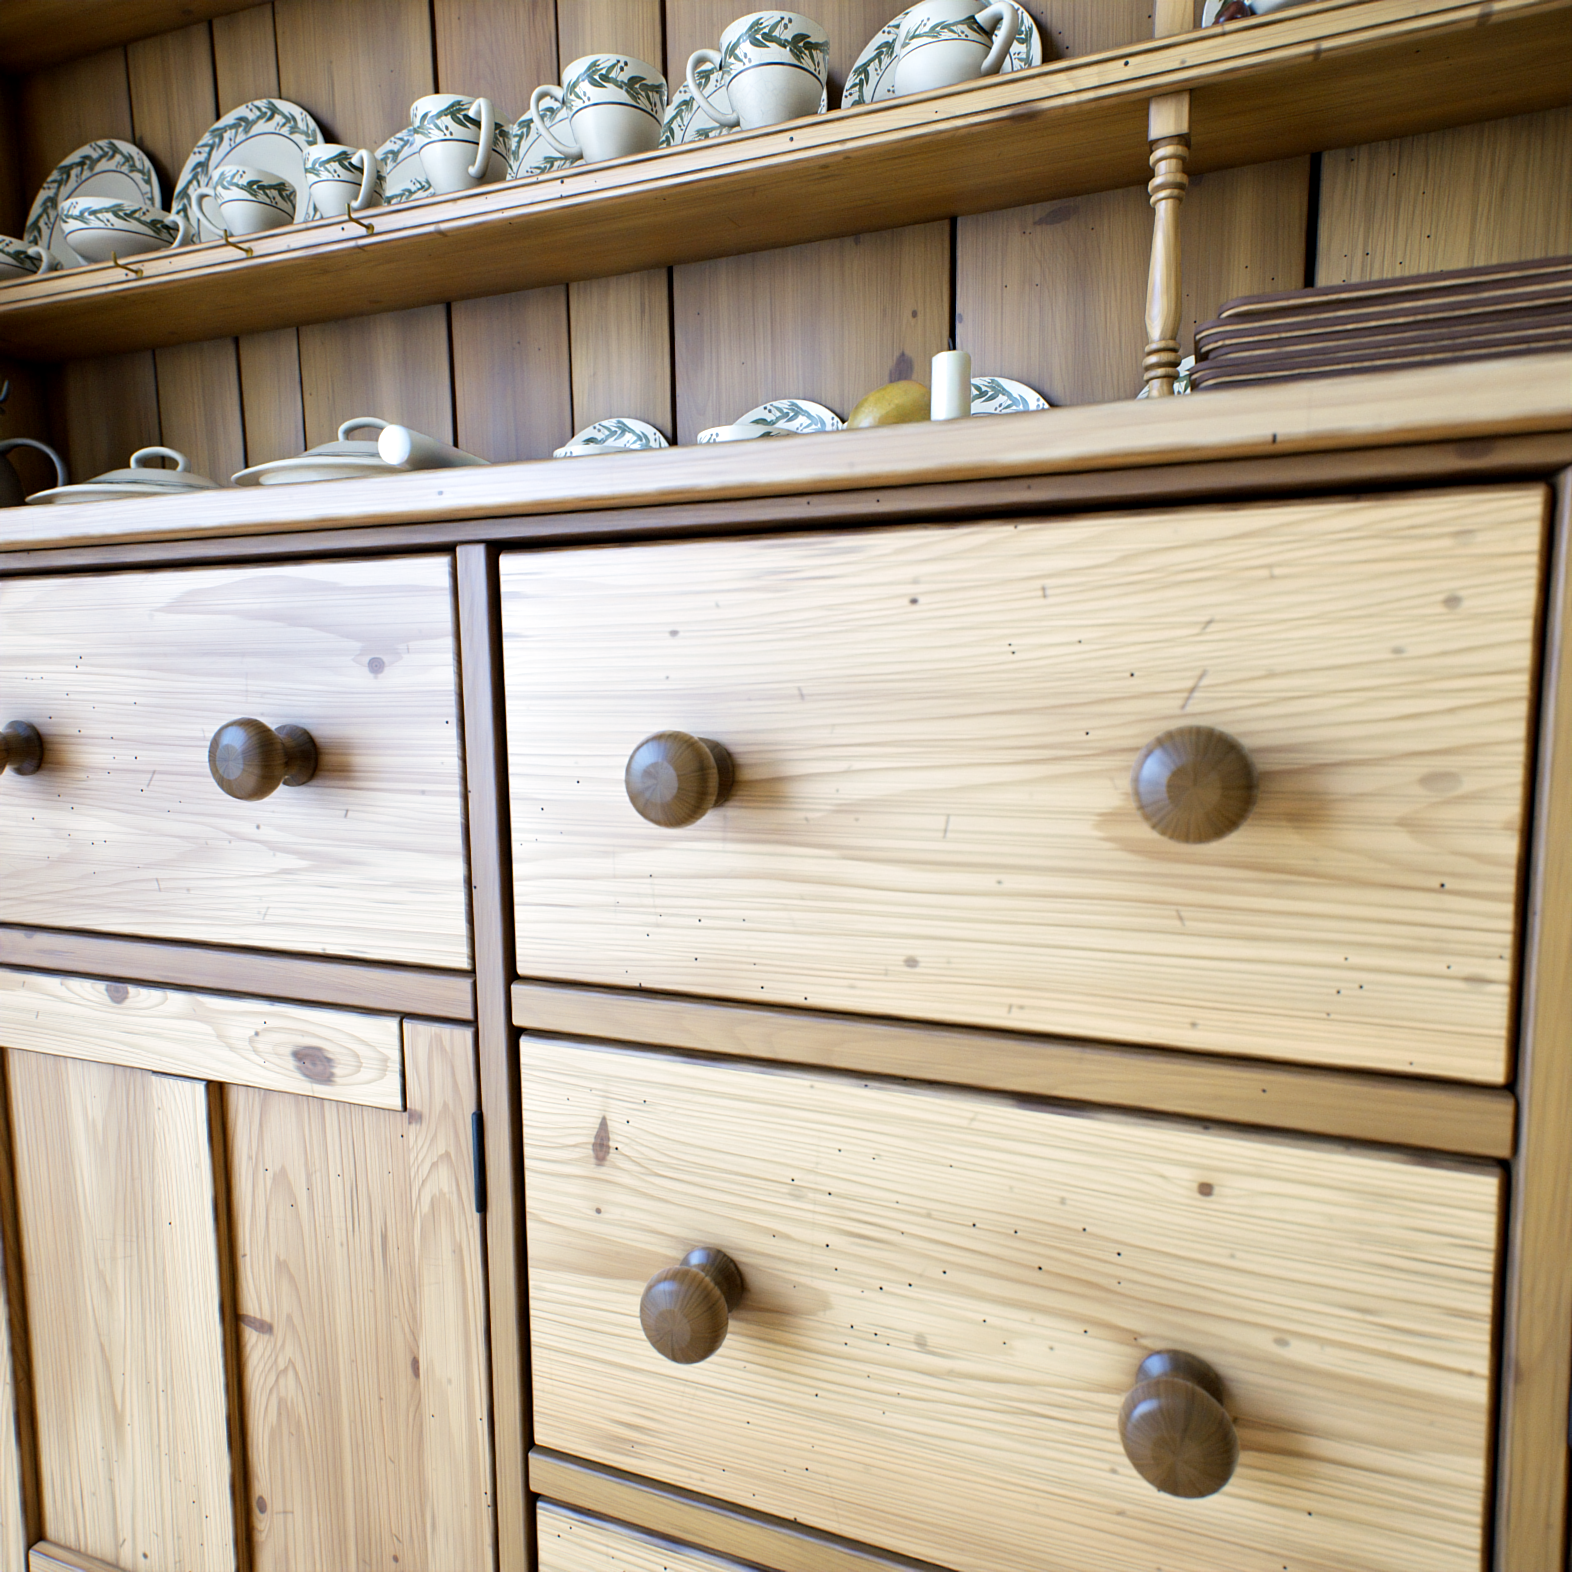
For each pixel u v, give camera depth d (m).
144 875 0.738
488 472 0.569
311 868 0.683
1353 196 0.805
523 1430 0.667
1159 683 0.484
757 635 0.553
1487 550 0.434
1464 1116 0.457
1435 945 0.456
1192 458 0.461
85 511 0.680
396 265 1.002
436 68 1.083
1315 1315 0.490
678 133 0.974
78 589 0.730
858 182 0.842
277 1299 0.751
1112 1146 0.515
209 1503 0.782
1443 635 0.442
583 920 0.612
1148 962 0.499
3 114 1.277
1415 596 0.444
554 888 0.617
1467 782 0.445
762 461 0.512
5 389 1.143
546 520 0.588
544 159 1.021
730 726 0.564
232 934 0.714
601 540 0.610
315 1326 0.741
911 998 0.544
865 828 0.543
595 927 0.609
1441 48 0.679
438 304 1.107
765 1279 0.594
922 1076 0.544
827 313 0.959
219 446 1.235
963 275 0.912
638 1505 0.640
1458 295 0.454
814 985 0.563
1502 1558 0.472
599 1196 0.629
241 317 1.144
